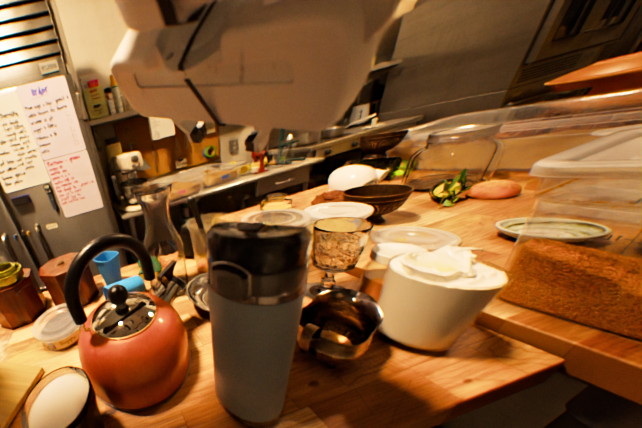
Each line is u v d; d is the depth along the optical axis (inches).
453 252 10.20
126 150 86.68
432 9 72.97
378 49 89.65
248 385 8.64
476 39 67.14
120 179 71.52
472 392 9.45
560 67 64.92
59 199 54.91
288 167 70.27
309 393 10.90
